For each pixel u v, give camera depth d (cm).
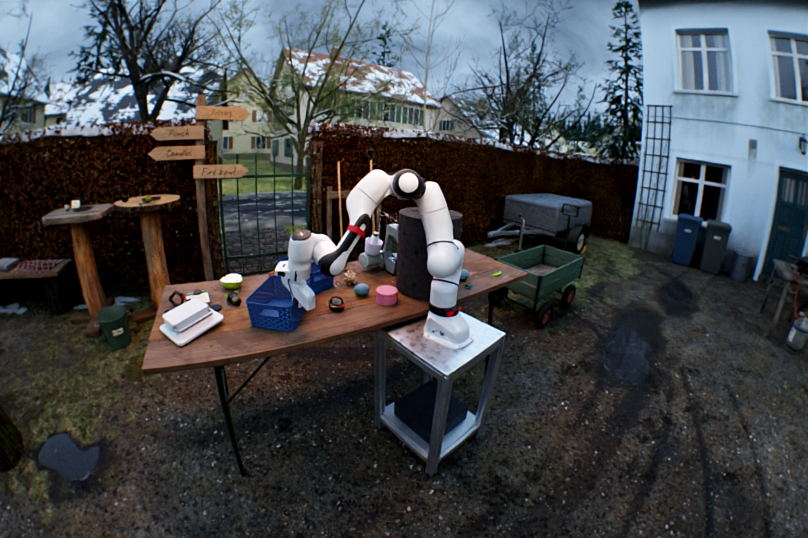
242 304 117.2
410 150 402.3
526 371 187.7
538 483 99.3
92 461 54.7
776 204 275.3
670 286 318.0
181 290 117.7
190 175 247.5
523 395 163.9
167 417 106.8
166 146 225.8
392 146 386.0
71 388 85.7
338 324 113.1
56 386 78.4
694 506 55.5
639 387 154.0
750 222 314.1
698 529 42.2
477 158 474.2
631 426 122.6
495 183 514.4
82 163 178.6
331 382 169.6
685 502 60.5
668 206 450.6
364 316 121.2
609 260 430.4
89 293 150.6
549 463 110.3
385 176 107.8
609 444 114.1
